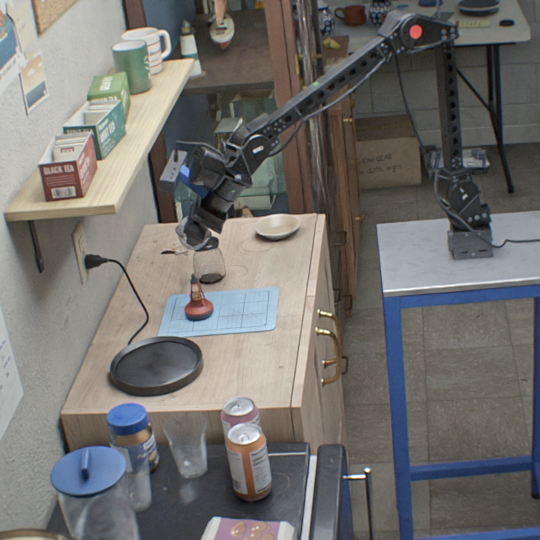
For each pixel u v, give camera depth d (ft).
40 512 6.114
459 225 7.754
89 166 6.043
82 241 7.172
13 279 5.957
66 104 7.042
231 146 7.046
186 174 7.029
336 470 6.007
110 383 6.699
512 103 16.883
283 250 8.049
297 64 8.540
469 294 7.536
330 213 10.949
